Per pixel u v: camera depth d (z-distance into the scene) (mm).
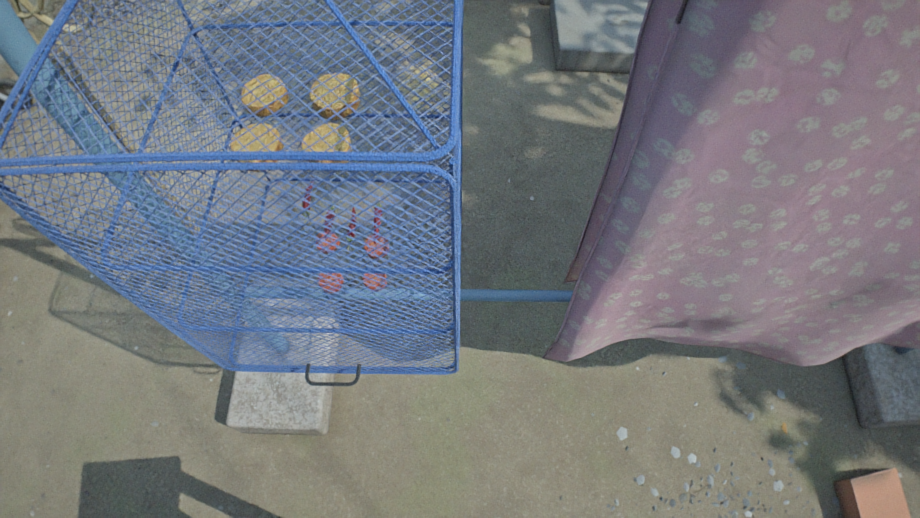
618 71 1768
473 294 918
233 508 1134
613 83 1757
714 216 526
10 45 401
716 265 618
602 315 740
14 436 1177
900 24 317
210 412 1230
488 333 1340
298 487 1161
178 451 1185
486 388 1275
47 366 1264
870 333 763
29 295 1353
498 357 1312
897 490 1169
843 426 1245
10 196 347
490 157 1599
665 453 1214
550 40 1847
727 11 338
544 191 1546
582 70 1767
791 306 687
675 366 1311
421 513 1144
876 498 1161
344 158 317
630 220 550
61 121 491
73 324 1319
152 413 1223
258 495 1150
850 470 1195
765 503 1162
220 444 1197
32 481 1131
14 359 1267
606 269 641
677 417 1253
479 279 1409
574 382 1287
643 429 1239
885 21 317
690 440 1228
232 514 1128
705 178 479
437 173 321
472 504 1156
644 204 521
